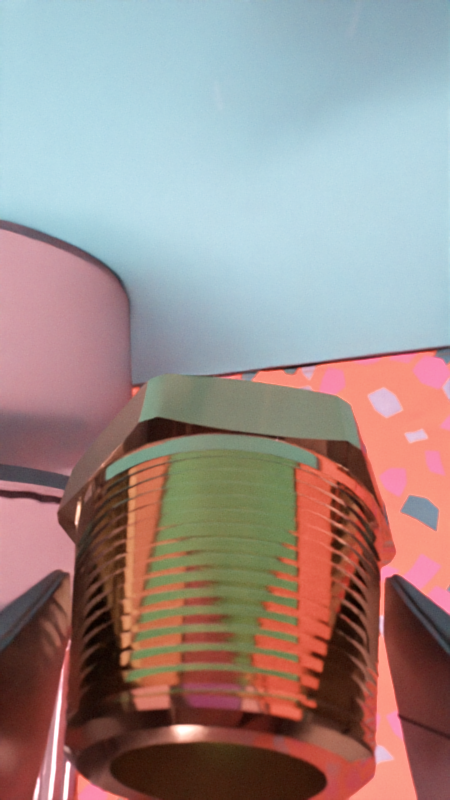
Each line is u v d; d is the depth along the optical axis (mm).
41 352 306
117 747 67
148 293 418
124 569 75
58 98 219
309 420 88
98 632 73
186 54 195
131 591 73
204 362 614
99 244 341
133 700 63
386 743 500
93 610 77
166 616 69
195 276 384
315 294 408
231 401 89
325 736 63
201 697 61
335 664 69
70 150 251
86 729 66
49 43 193
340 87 208
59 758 652
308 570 73
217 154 250
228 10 178
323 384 602
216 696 61
